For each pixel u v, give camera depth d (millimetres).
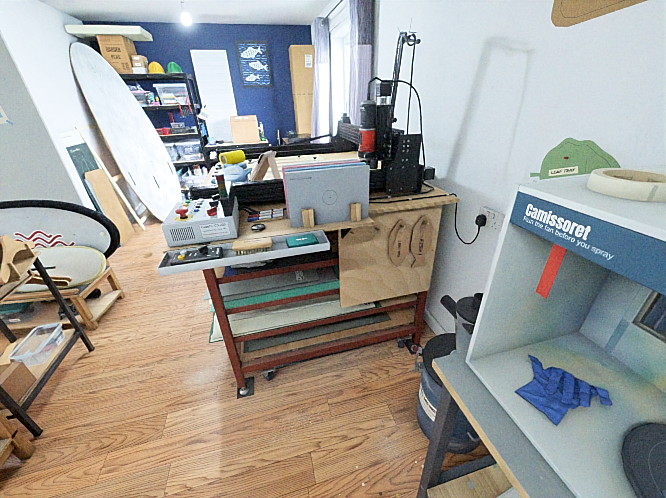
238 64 4096
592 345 747
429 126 1682
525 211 491
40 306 2205
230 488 1213
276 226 1051
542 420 582
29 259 1477
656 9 699
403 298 1702
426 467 958
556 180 509
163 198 3807
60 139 2639
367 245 1333
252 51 4039
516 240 558
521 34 1045
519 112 1100
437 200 1282
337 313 1582
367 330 1697
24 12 2574
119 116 3358
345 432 1400
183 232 906
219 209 985
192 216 934
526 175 1112
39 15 2762
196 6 3112
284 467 1276
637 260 349
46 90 2699
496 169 1250
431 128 1666
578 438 550
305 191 984
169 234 898
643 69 738
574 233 417
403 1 1748
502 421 594
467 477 1006
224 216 922
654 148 740
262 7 3227
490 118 1239
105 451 1358
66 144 2791
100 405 1567
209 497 1188
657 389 633
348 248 1313
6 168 2553
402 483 1209
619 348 699
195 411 1519
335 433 1397
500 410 615
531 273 617
